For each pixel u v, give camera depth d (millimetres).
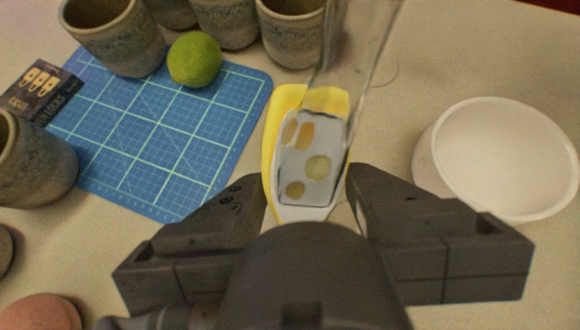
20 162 219
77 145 305
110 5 306
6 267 252
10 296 252
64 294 248
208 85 322
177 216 265
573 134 267
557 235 234
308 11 316
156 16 330
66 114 322
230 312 60
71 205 281
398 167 268
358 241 77
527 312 215
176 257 100
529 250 82
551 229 236
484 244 82
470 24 328
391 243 89
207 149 290
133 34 273
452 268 86
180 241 101
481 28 324
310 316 53
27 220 279
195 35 278
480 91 293
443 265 86
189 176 279
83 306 243
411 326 58
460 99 291
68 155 266
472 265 85
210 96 315
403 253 85
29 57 367
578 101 279
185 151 291
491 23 326
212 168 281
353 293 55
